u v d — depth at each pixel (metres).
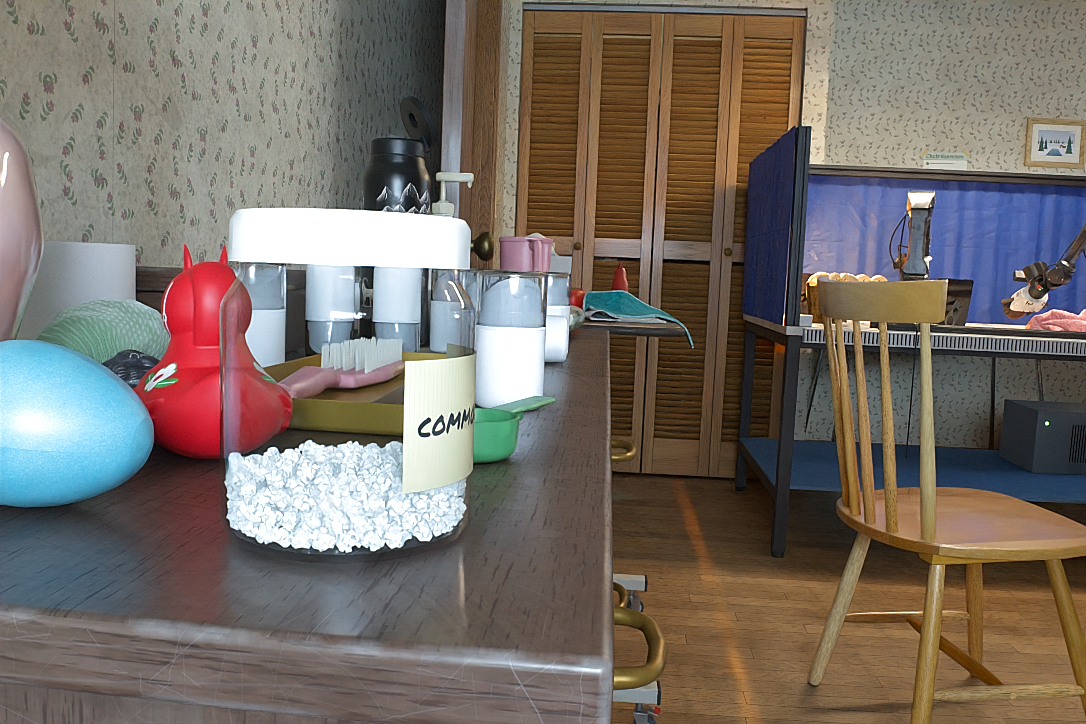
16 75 0.653
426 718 0.207
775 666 1.981
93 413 0.285
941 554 1.479
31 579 0.235
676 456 3.814
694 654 2.034
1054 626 2.249
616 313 1.703
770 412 3.759
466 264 0.281
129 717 0.223
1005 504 1.738
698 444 3.801
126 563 0.251
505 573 0.258
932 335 2.614
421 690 0.206
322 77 1.360
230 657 0.210
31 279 0.373
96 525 0.285
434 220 0.262
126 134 0.814
